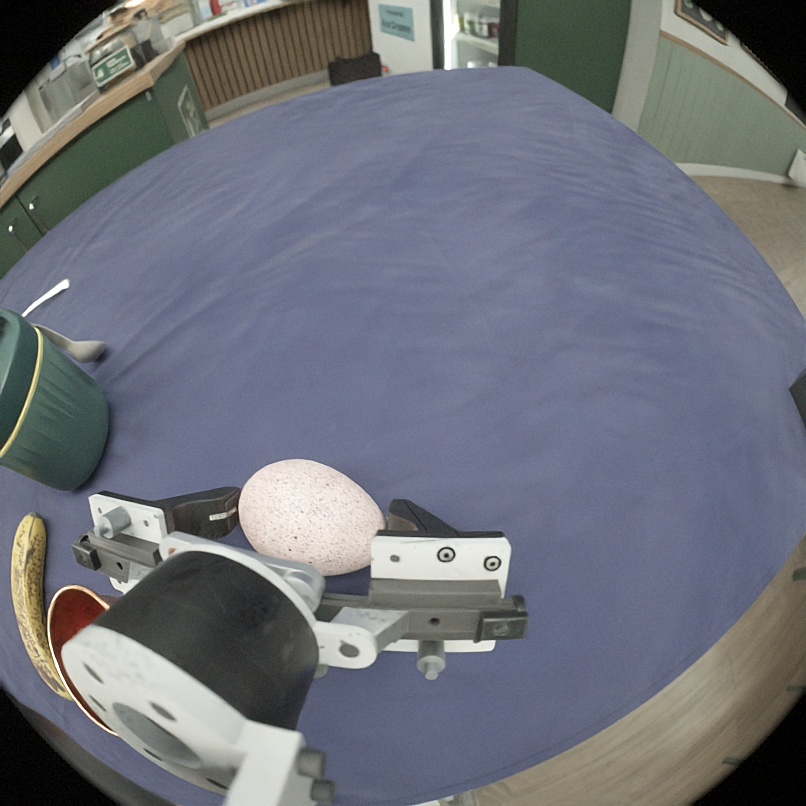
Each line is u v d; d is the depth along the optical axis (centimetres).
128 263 33.5
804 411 21.4
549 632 18.6
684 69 82.9
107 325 29.9
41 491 23.2
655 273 28.7
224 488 19.0
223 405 25.5
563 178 34.5
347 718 17.0
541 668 17.7
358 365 26.1
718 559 18.8
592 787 54.2
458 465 23.1
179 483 23.3
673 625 17.5
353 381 25.7
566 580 19.8
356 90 47.3
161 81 48.3
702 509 20.5
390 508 17.5
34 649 14.0
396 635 10.3
